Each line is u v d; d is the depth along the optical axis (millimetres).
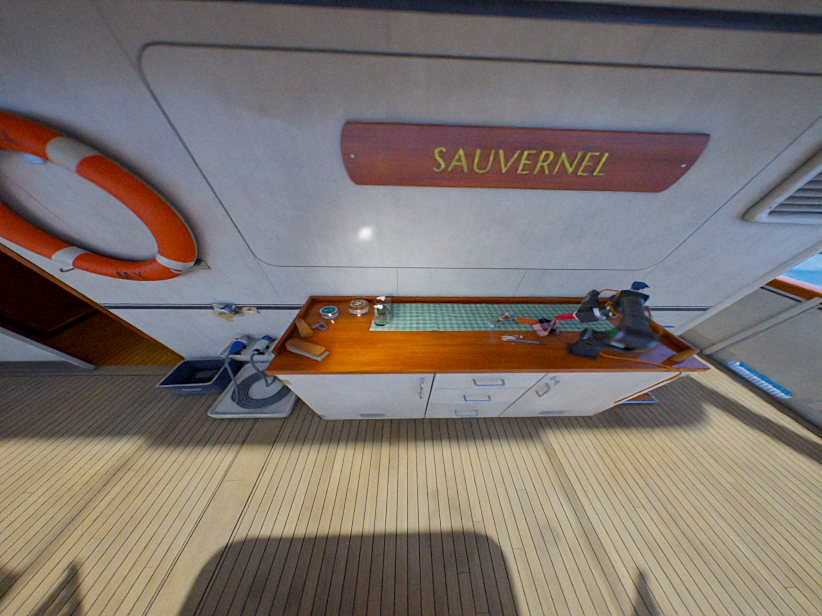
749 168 759
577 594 888
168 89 583
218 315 1230
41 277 1931
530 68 569
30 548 954
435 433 1397
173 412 1467
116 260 948
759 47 553
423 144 675
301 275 1086
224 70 560
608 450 1339
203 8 492
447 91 598
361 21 510
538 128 653
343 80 578
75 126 640
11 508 1058
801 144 713
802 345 1554
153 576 899
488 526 1047
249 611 836
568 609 858
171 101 601
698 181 787
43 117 624
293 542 988
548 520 1070
